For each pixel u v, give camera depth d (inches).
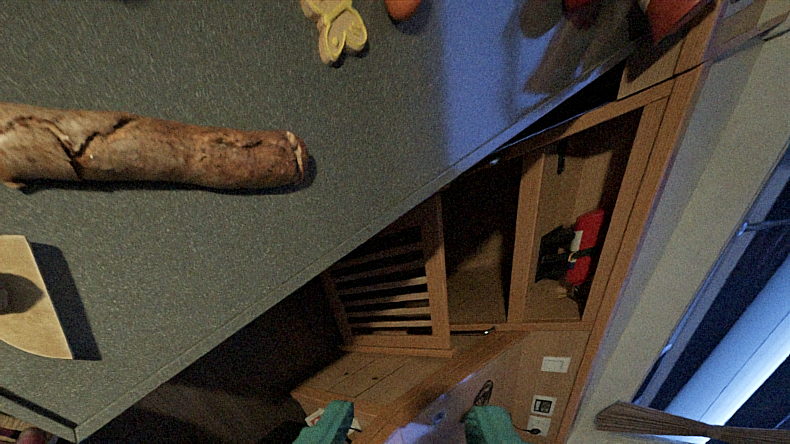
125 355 14.67
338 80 13.69
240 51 11.64
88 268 12.43
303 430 4.59
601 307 35.85
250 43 11.67
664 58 21.96
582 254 36.95
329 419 4.82
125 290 13.42
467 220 65.52
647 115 24.59
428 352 48.65
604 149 33.76
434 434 45.90
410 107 15.87
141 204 12.31
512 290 41.40
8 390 13.02
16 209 10.68
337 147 15.01
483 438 3.91
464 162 18.54
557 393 48.57
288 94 13.02
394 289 82.58
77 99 10.20
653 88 23.44
